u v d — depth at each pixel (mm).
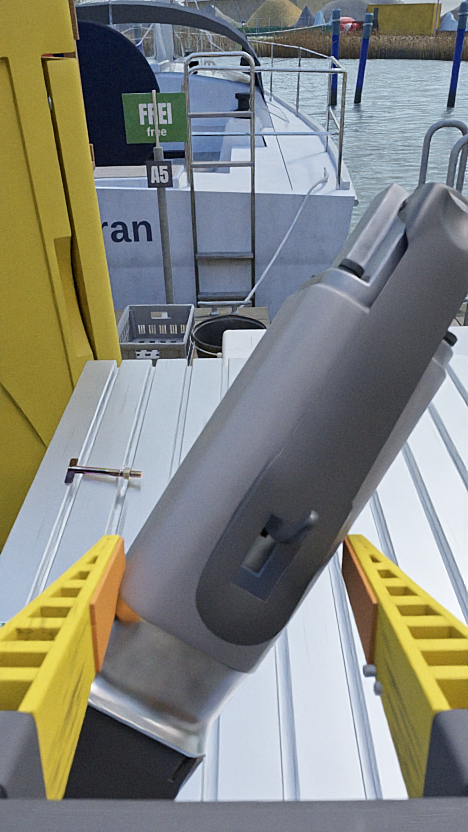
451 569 537
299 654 454
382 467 142
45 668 95
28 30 881
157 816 63
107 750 139
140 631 137
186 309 2705
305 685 432
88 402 770
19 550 552
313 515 117
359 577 131
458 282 135
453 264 135
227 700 145
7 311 1080
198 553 136
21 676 94
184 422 728
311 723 408
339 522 129
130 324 2737
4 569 533
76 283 1166
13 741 80
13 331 1102
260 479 126
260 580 138
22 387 1161
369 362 131
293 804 65
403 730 100
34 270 1068
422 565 526
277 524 130
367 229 149
